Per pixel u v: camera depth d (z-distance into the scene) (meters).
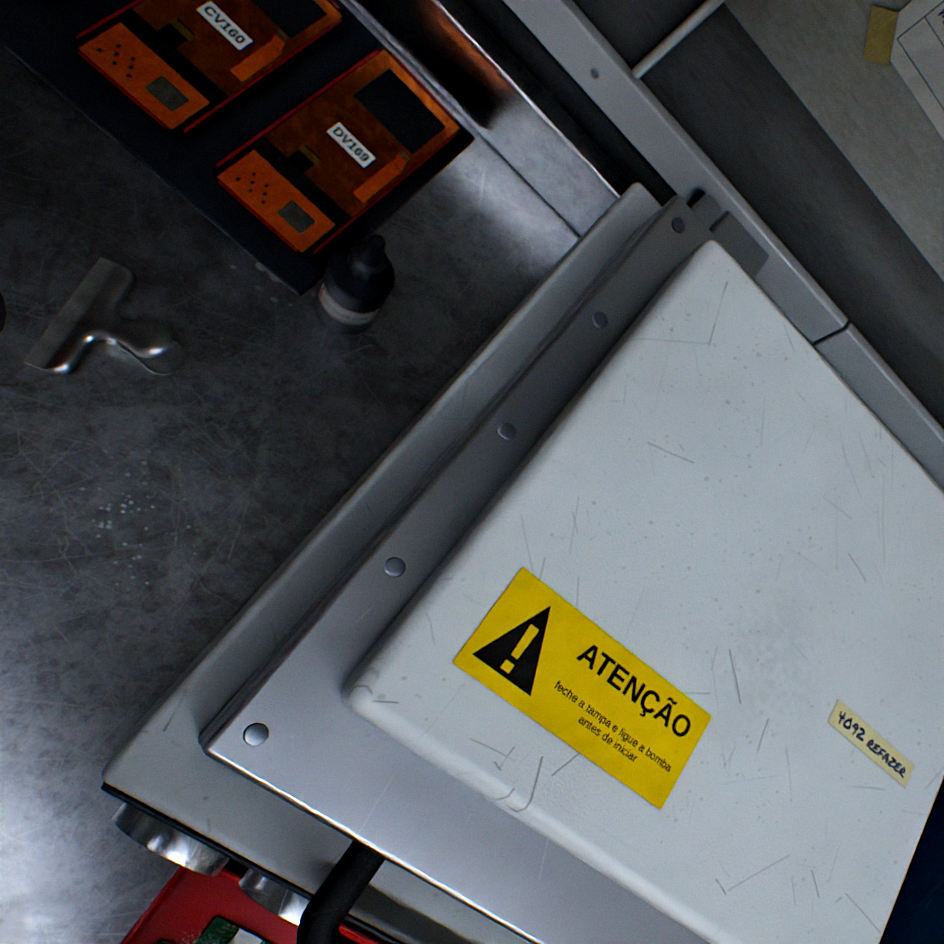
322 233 0.525
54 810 0.432
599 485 0.378
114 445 0.468
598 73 0.549
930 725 0.480
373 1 0.568
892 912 0.566
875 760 0.451
